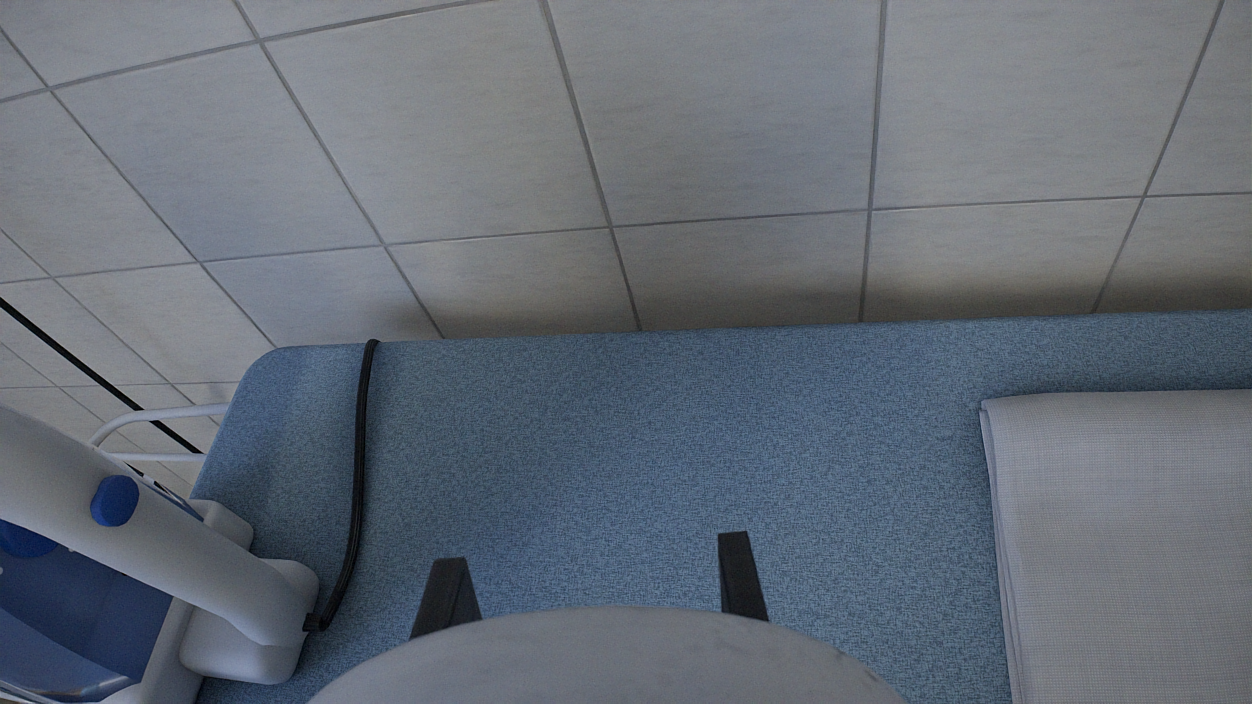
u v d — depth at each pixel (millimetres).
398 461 417
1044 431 328
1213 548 296
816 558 339
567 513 378
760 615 86
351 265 501
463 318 538
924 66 338
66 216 485
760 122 375
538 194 432
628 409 408
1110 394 340
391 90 380
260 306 551
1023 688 283
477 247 474
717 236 445
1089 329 378
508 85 372
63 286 555
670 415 400
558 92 373
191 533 274
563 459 397
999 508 325
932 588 320
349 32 354
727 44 341
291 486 422
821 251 446
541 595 355
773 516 355
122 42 366
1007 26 316
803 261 455
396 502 402
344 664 352
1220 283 427
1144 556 301
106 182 454
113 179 452
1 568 260
